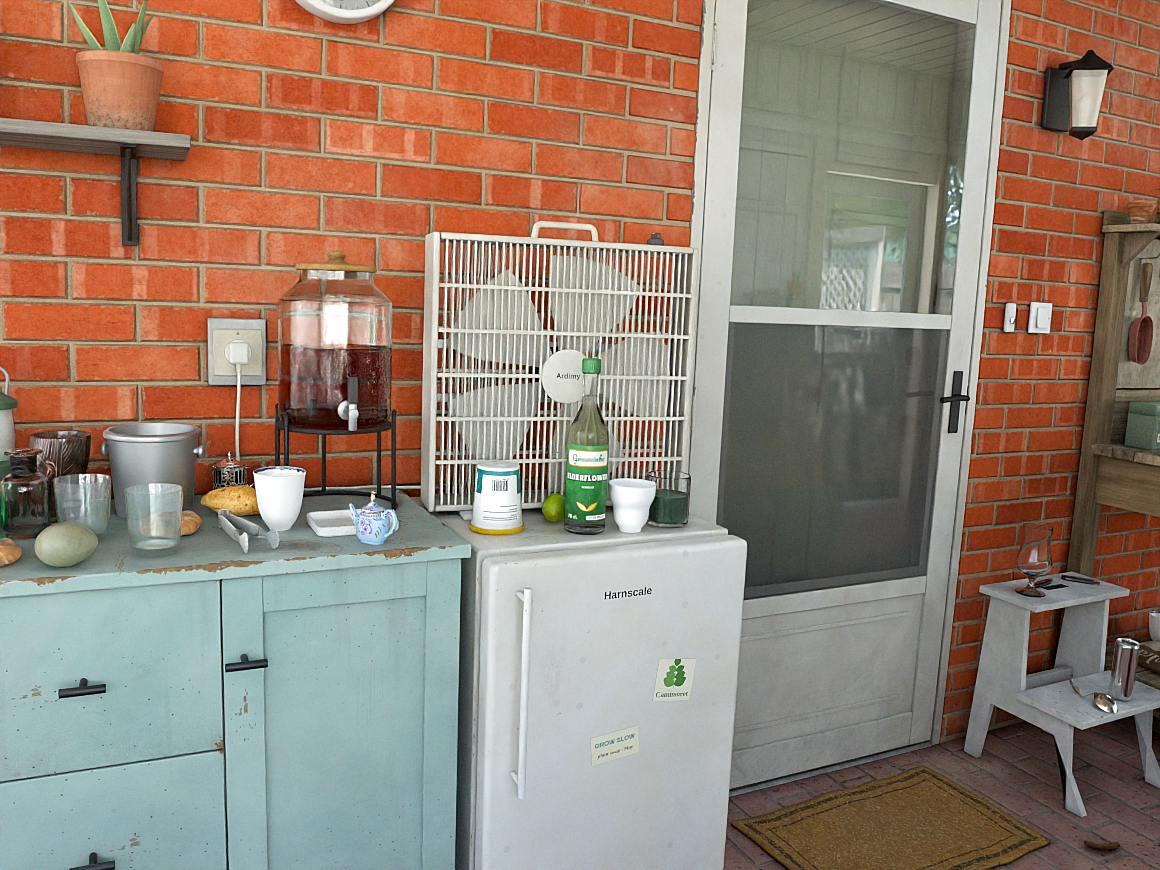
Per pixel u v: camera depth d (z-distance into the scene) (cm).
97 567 121.4
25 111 146.3
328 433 149.3
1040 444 266.0
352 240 172.3
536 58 182.9
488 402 167.0
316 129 166.6
